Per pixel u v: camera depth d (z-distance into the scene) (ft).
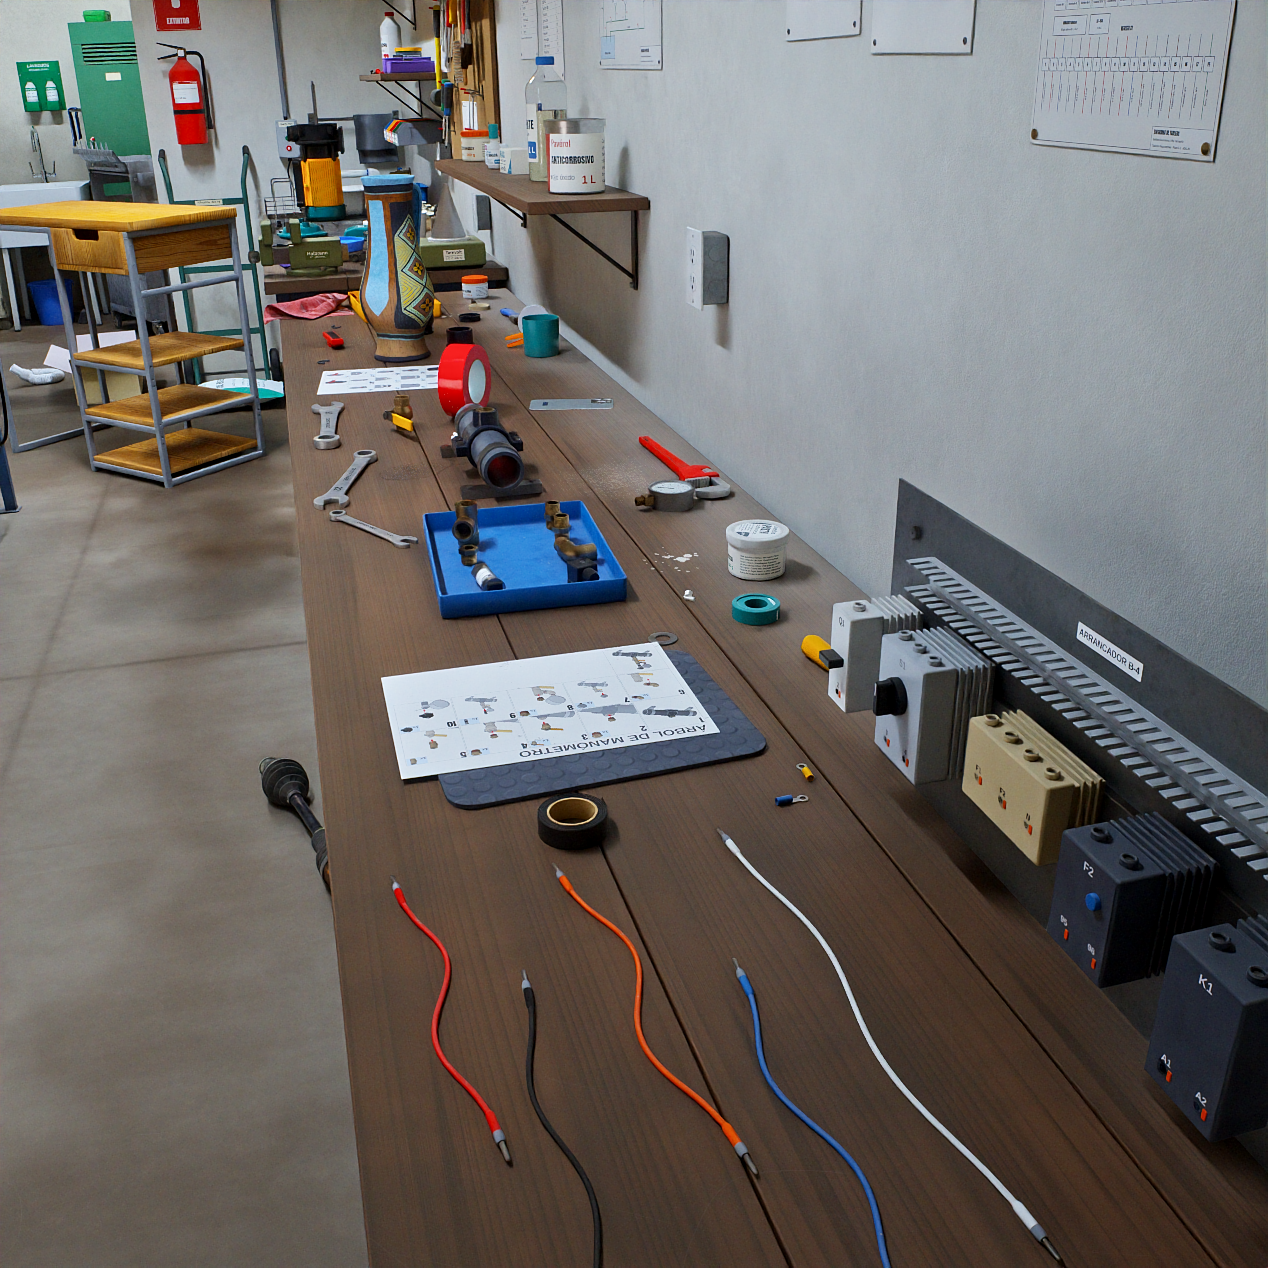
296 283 11.527
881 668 3.148
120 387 19.688
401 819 3.447
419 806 3.507
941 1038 2.634
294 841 8.315
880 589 4.899
